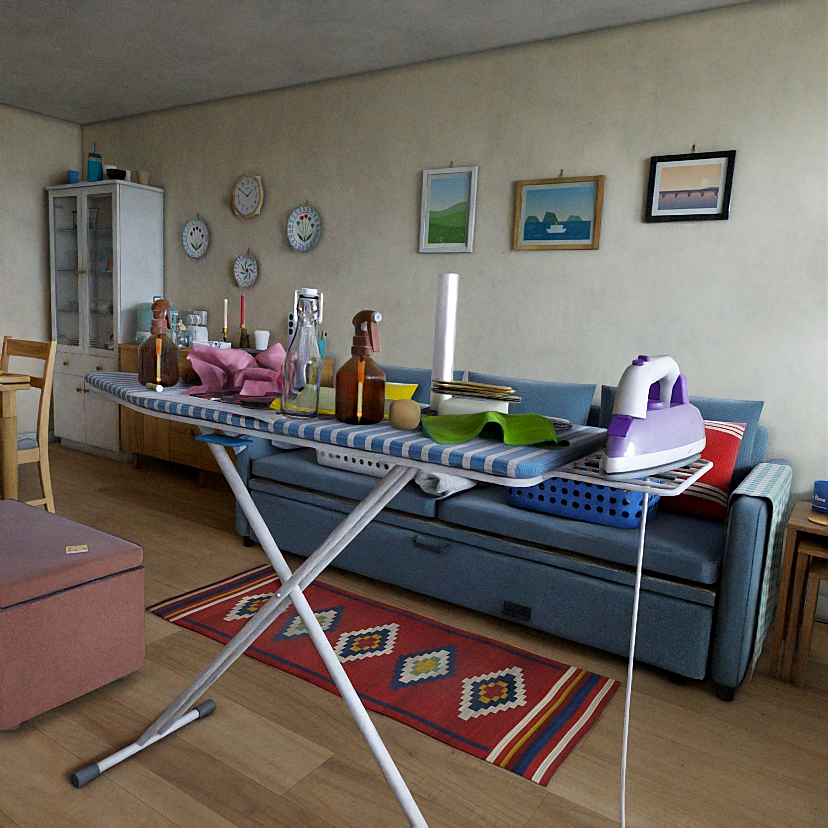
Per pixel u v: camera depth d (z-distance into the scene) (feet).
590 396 9.404
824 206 8.271
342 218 12.286
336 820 4.808
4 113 14.879
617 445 2.801
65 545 6.174
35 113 15.411
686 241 9.161
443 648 7.335
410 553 8.373
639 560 3.634
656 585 6.759
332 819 4.815
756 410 8.282
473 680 6.720
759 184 8.628
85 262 14.805
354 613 8.071
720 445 7.884
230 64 11.667
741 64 8.616
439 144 11.072
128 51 11.307
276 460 9.654
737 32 8.608
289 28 10.033
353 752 5.558
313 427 3.421
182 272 14.795
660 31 9.099
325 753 5.527
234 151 13.607
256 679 6.568
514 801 5.091
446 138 10.992
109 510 11.559
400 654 7.157
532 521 7.483
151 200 14.654
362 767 5.381
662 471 2.973
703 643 6.581
